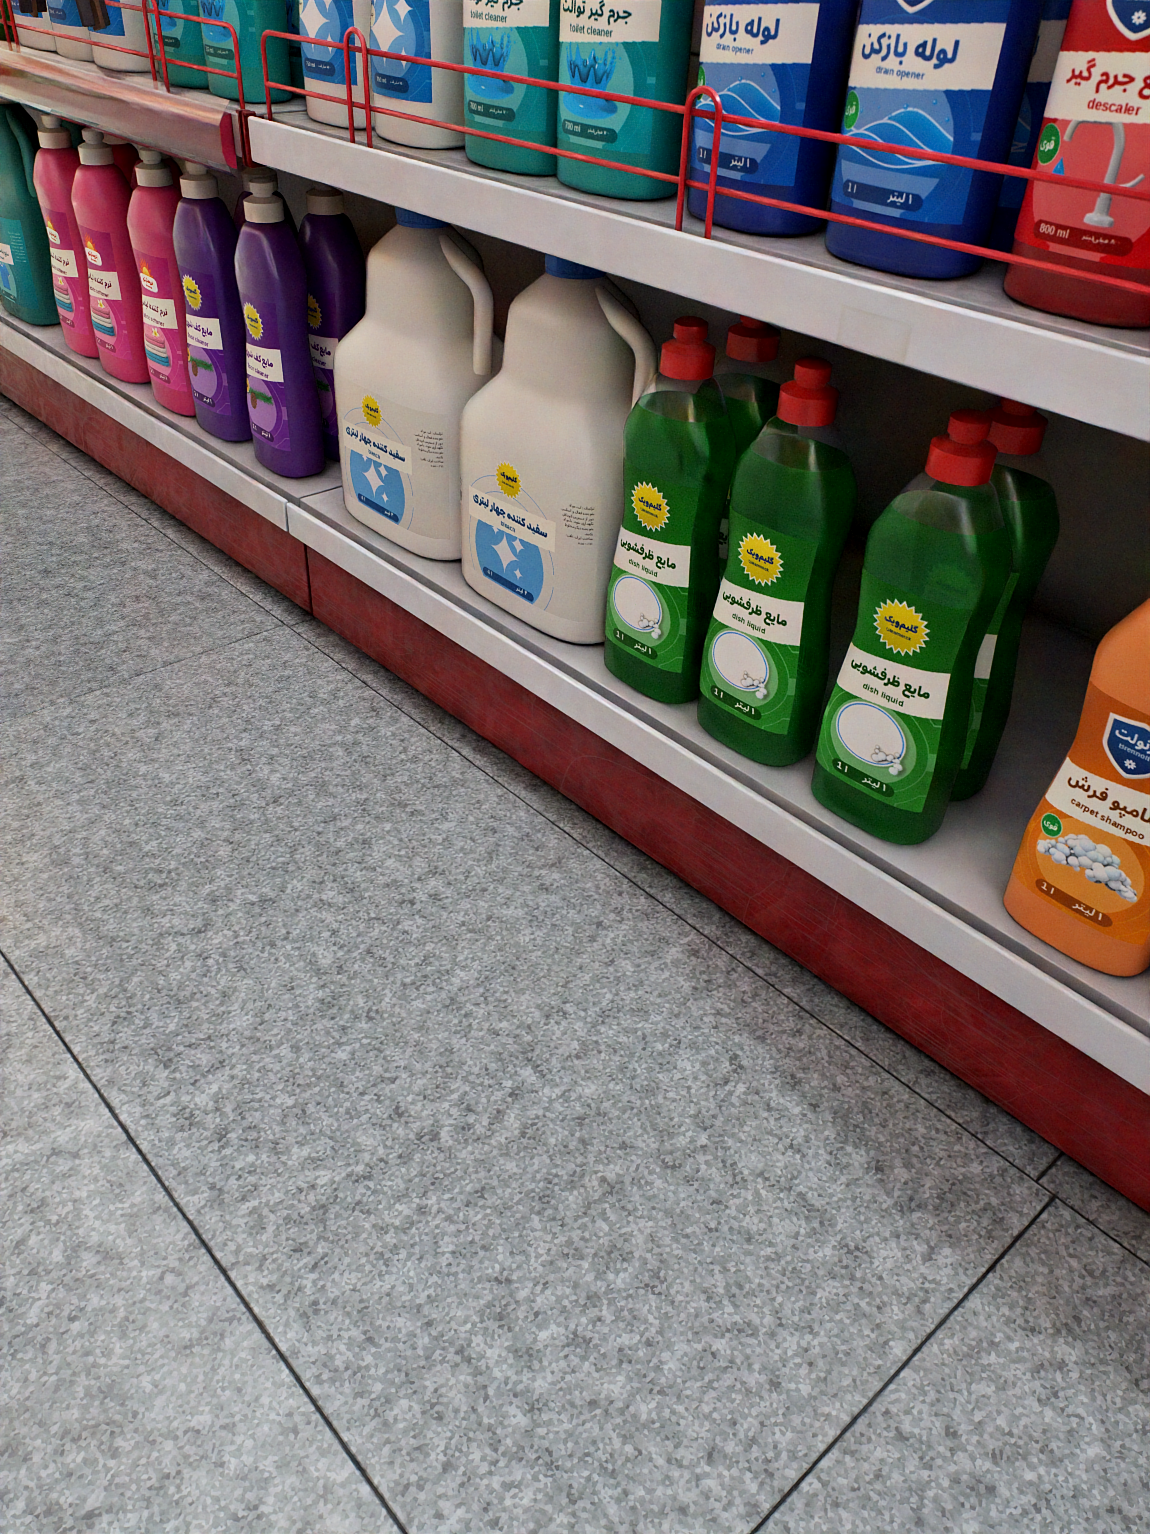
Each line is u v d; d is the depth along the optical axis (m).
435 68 0.833
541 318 0.861
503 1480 0.584
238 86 0.979
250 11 0.977
